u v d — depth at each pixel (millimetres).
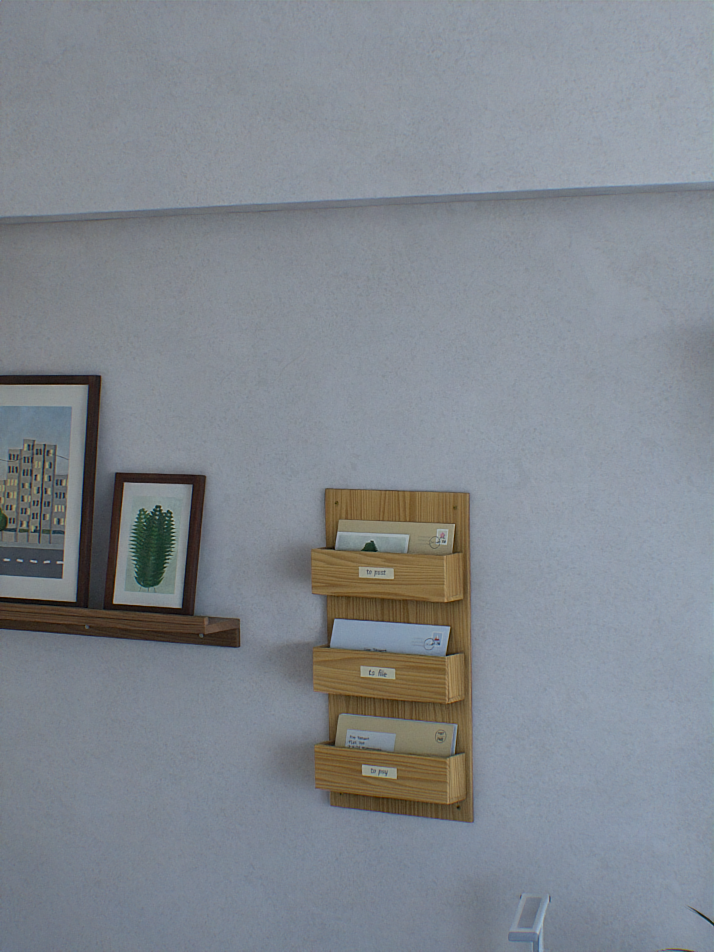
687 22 3438
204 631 4140
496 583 3924
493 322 3895
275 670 4190
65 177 4114
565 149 3563
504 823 3945
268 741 4209
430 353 3967
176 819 4338
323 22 3792
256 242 4153
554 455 3847
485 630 3942
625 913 3828
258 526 4190
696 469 3707
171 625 4180
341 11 3772
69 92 4096
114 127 4046
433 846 4027
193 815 4315
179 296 4256
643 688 3784
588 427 3809
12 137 4176
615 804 3826
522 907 3735
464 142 3661
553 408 3843
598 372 3792
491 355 3901
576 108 3548
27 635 4513
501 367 3892
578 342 3809
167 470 4297
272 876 4223
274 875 4221
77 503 4371
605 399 3789
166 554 4266
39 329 4446
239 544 4216
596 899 3857
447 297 3941
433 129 3690
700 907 3752
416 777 3954
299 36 3820
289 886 4204
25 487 4444
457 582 3932
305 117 3824
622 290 3759
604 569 3809
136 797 4388
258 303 4159
